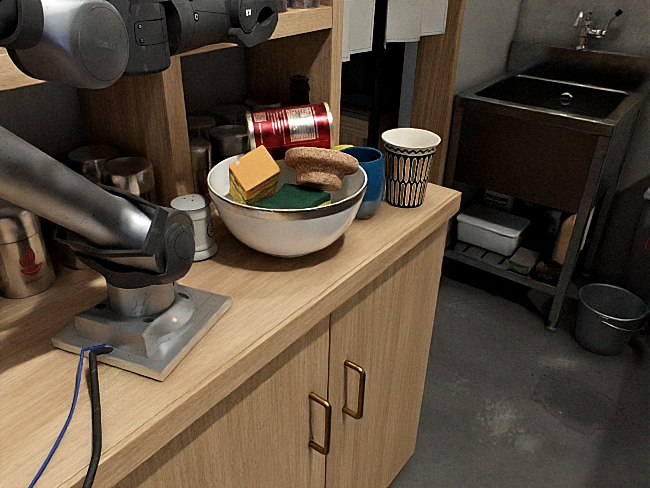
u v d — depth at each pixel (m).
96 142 0.837
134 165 0.733
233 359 0.562
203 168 0.804
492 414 1.447
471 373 1.580
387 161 0.850
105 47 0.420
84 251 0.543
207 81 1.007
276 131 0.736
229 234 0.790
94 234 0.484
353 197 0.671
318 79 0.976
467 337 1.719
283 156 0.761
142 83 0.711
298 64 0.990
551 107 1.854
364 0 1.174
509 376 1.572
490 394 1.510
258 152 0.682
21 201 0.408
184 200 0.701
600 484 1.270
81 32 0.398
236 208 0.651
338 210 0.661
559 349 1.678
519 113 1.540
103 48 0.418
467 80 1.688
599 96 1.753
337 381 0.809
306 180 0.713
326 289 0.675
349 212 0.683
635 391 1.530
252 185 0.673
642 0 1.635
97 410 0.490
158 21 0.477
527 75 1.872
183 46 0.528
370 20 1.209
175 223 0.526
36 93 0.769
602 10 1.706
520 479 1.277
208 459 0.604
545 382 1.554
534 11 1.824
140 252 0.490
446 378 1.560
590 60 1.744
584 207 1.536
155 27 0.475
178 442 0.552
